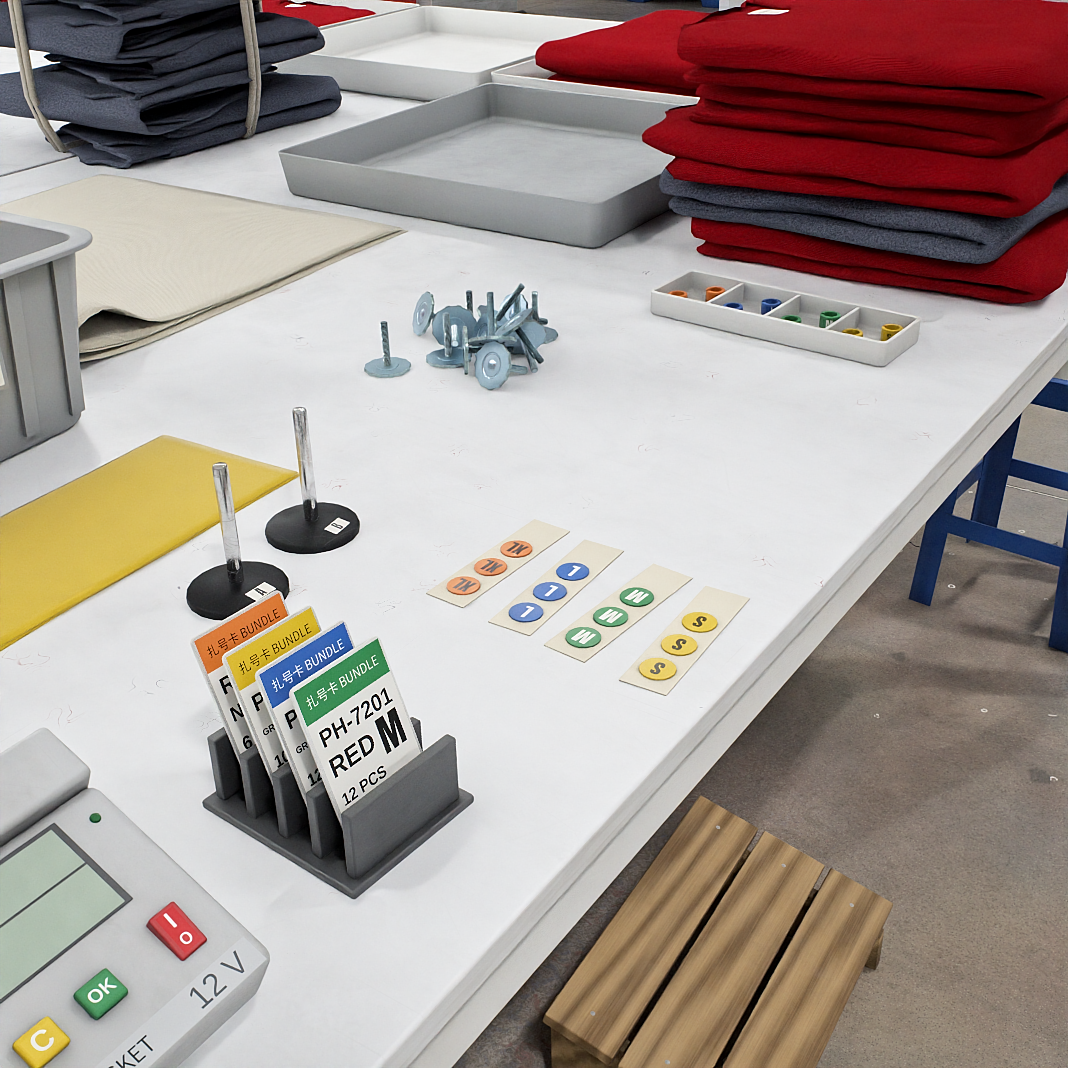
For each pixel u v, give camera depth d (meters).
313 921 0.577
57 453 0.977
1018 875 1.845
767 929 1.635
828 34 1.220
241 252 1.350
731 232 1.287
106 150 1.660
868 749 2.082
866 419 0.997
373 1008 0.536
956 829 1.925
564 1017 1.485
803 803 1.979
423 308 1.158
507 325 1.084
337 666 0.595
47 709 0.711
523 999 1.678
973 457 1.085
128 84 1.620
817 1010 1.557
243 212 1.467
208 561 0.840
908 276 1.215
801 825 1.938
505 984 0.627
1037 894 1.814
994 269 1.171
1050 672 2.246
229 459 0.956
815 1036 1.529
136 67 1.651
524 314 1.075
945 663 2.274
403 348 1.139
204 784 0.656
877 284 1.248
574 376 1.079
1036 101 1.094
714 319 1.154
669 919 1.618
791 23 1.275
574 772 0.657
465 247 1.371
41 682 0.732
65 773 0.509
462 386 1.067
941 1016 1.644
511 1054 1.608
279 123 1.825
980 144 1.146
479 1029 0.616
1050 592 2.457
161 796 0.649
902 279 1.216
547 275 1.291
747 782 2.021
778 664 0.827
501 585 0.808
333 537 0.851
